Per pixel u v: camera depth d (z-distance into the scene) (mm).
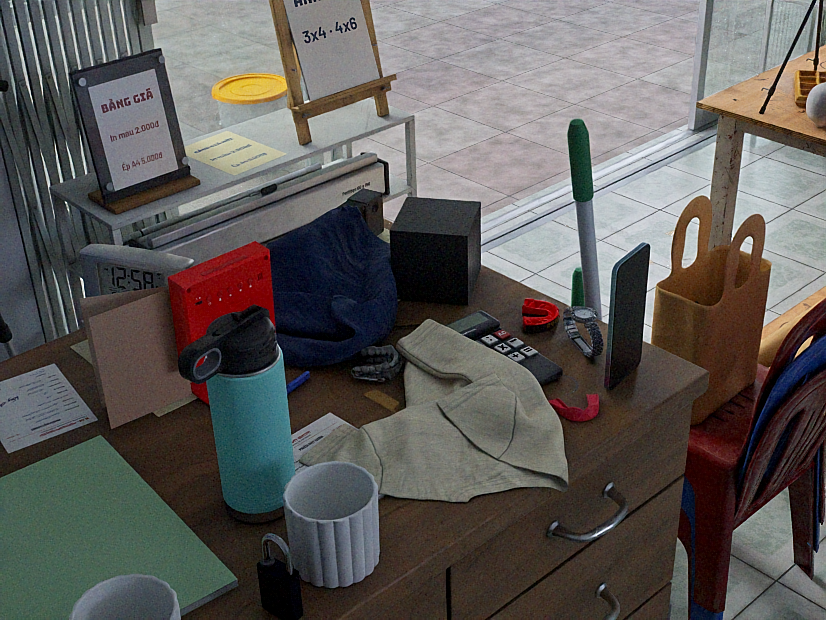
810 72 2343
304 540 1070
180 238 2427
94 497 1204
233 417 1103
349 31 2570
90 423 1331
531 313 1499
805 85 2284
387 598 1099
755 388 2141
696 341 1959
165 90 2336
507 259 3522
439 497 1196
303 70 2501
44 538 1152
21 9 2314
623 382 1368
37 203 2496
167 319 1306
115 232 2258
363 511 1061
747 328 2059
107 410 1304
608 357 1326
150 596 1005
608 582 1442
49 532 1159
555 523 1292
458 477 1222
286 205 2545
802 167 4029
